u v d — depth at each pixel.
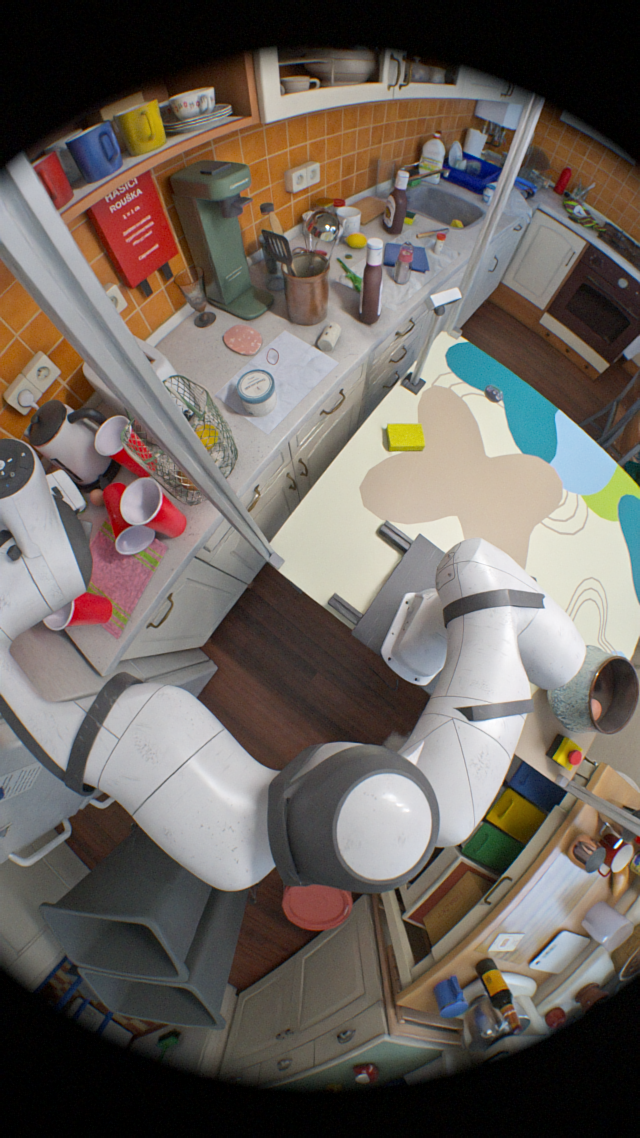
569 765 0.656
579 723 0.590
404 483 0.830
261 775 0.234
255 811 0.205
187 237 0.629
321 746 0.278
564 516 0.818
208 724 0.242
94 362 0.150
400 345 1.072
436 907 0.906
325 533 0.808
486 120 0.829
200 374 0.813
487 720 0.274
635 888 0.543
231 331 0.828
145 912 0.601
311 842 0.168
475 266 0.657
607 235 1.045
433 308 0.581
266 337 0.833
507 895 0.624
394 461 0.840
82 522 0.427
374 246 0.613
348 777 0.188
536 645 0.356
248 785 0.219
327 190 0.849
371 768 0.192
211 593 1.085
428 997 0.534
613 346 1.488
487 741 0.262
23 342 0.503
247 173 0.456
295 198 0.795
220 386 0.805
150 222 0.515
